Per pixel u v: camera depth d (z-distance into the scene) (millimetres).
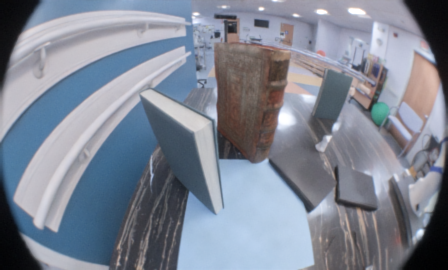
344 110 692
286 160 398
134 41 619
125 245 212
